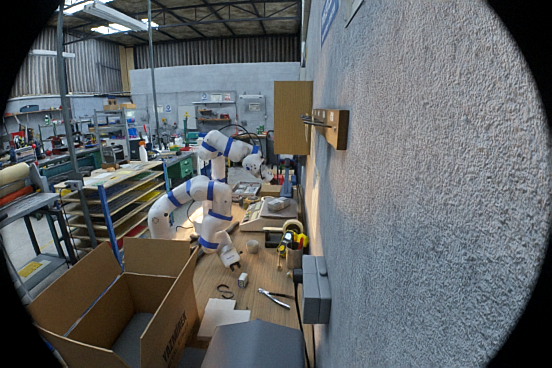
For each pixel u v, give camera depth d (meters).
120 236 2.220
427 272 0.132
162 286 0.750
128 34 8.360
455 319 0.101
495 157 0.084
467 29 0.095
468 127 0.100
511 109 0.075
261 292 0.918
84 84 8.109
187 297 0.692
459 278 0.103
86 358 0.415
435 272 0.123
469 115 0.099
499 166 0.082
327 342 0.474
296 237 1.154
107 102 9.056
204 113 6.654
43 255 2.043
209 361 0.517
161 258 0.738
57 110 7.004
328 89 0.588
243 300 0.884
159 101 6.651
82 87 8.006
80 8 5.513
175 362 0.591
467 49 0.097
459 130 0.107
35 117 6.196
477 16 0.086
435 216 0.127
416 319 0.138
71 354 0.423
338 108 0.445
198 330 0.750
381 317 0.197
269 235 1.286
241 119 6.619
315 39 1.018
